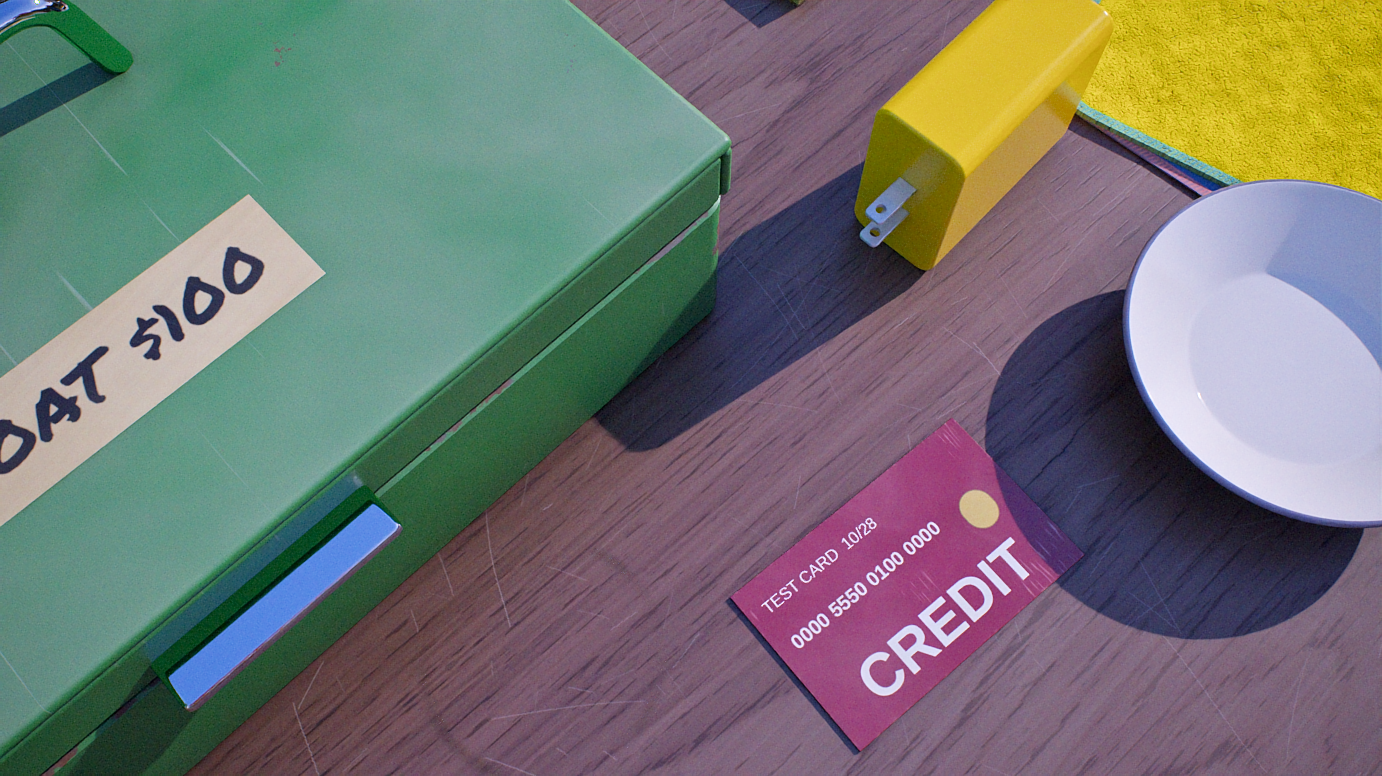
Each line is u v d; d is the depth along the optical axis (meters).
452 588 0.354
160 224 0.299
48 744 0.265
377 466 0.288
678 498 0.364
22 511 0.271
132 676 0.271
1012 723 0.338
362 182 0.303
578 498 0.364
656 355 0.375
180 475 0.274
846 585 0.353
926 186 0.356
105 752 0.287
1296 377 0.369
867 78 0.422
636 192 0.302
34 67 0.317
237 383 0.283
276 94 0.314
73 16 0.295
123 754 0.295
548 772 0.334
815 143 0.412
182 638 0.275
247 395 0.282
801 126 0.414
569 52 0.318
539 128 0.309
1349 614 0.349
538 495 0.365
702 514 0.362
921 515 0.360
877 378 0.378
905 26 0.430
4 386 0.282
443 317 0.289
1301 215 0.378
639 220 0.301
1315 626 0.348
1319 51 0.420
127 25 0.322
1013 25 0.355
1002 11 0.357
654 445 0.370
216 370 0.284
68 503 0.272
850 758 0.335
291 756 0.336
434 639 0.348
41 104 0.313
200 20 0.323
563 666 0.345
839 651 0.345
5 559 0.267
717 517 0.362
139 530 0.269
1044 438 0.371
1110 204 0.402
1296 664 0.344
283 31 0.321
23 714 0.254
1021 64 0.350
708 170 0.310
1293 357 0.372
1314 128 0.408
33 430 0.278
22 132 0.310
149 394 0.281
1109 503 0.363
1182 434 0.346
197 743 0.323
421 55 0.318
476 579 0.355
